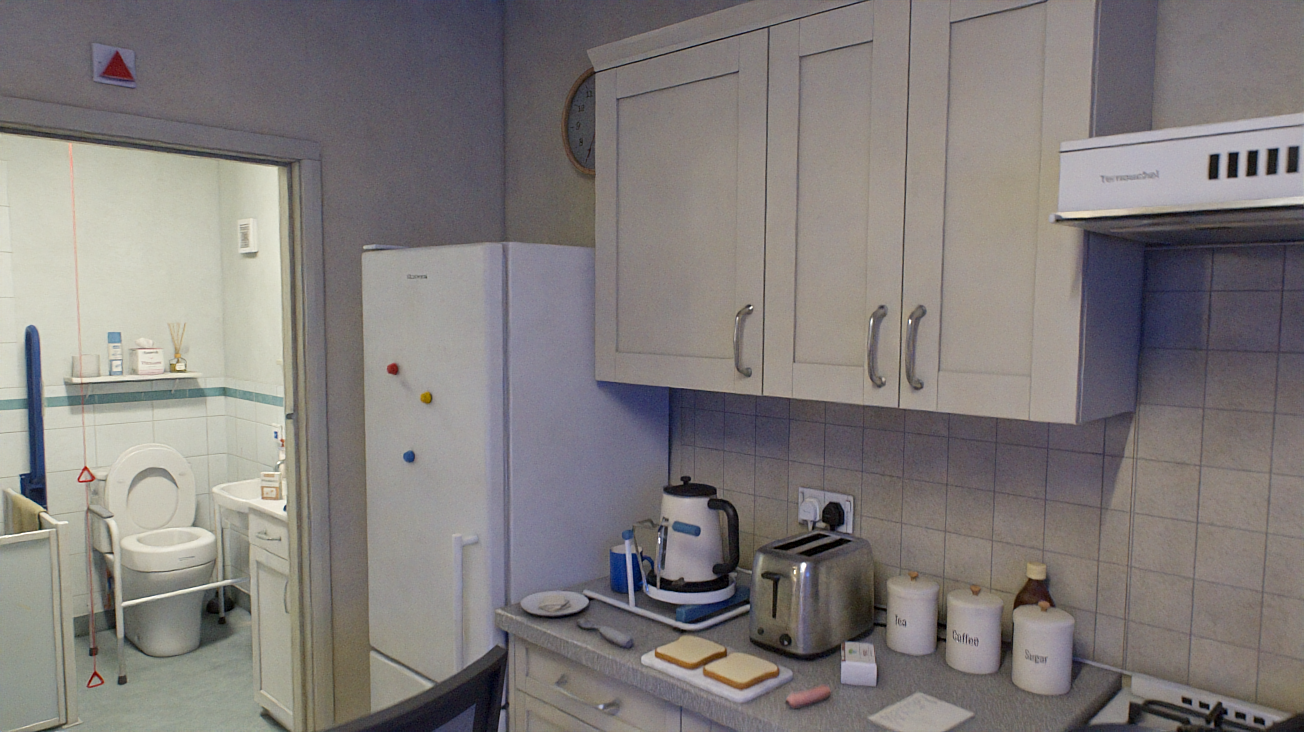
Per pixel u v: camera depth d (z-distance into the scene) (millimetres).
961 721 1406
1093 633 1644
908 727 1384
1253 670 1470
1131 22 1421
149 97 2072
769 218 1724
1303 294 1396
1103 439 1613
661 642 1743
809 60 1651
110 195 4131
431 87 2613
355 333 2486
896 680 1573
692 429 2313
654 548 2326
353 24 2425
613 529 2211
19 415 3920
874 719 1410
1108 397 1455
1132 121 1457
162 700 3478
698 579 1863
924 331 1512
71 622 3248
